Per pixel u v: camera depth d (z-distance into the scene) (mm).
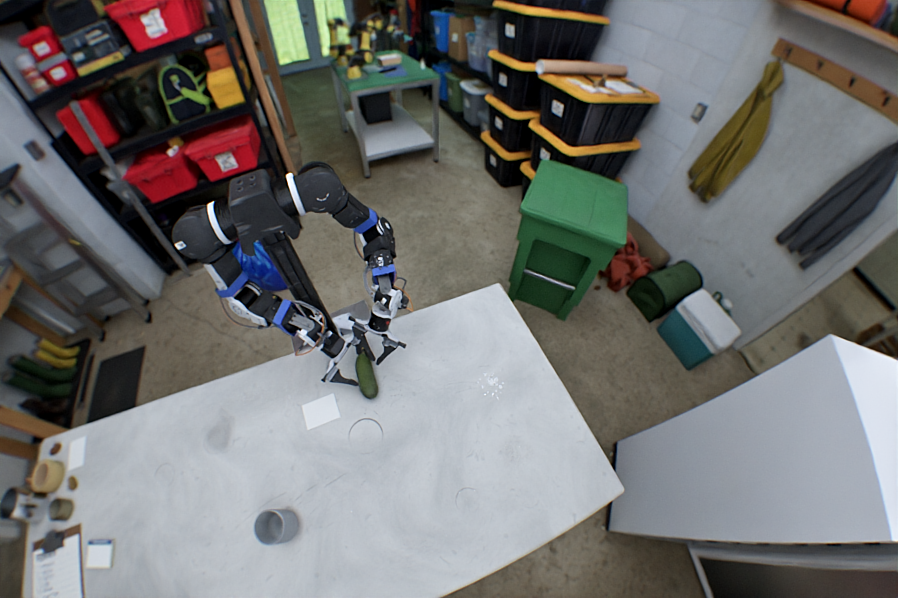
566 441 760
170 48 1048
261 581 533
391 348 781
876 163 739
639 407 1536
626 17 1621
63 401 1291
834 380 425
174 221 1829
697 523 679
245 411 771
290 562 567
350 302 1898
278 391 814
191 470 660
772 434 547
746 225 1471
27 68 734
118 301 1715
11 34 684
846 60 720
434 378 860
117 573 473
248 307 717
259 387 816
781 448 509
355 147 3091
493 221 2387
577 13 1551
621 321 1868
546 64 1573
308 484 677
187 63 1370
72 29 748
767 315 1480
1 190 856
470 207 2483
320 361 876
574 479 703
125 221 1535
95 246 1371
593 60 2042
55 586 405
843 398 395
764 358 1705
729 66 1209
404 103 3889
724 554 847
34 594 375
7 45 676
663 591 1003
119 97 1158
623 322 1864
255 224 601
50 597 386
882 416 344
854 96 745
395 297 735
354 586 551
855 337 1812
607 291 2010
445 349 914
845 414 382
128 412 725
